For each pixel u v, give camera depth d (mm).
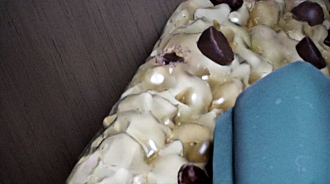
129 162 78
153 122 83
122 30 148
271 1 118
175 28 109
